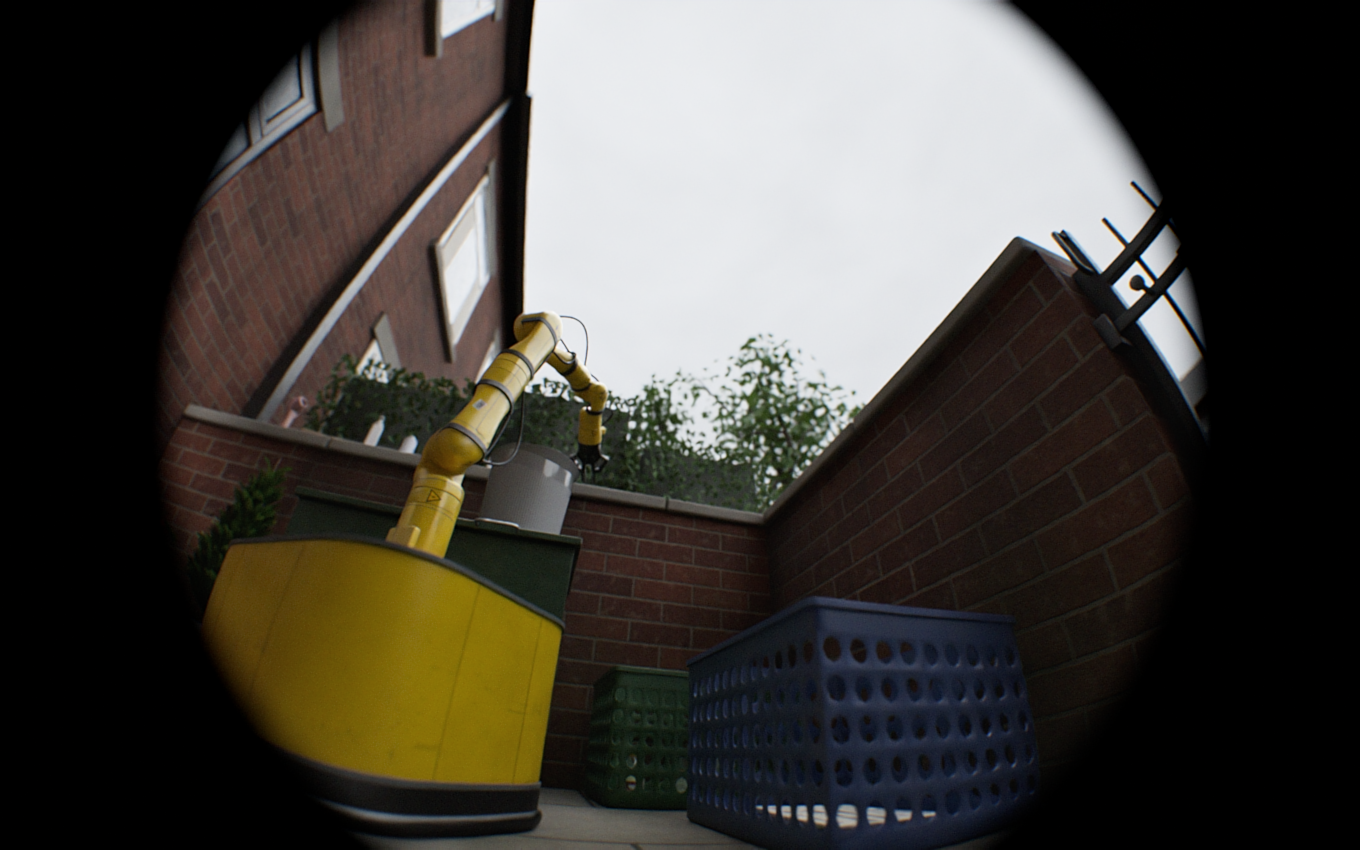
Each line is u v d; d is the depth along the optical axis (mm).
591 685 1429
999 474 871
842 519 1396
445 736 477
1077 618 649
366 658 439
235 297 1693
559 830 596
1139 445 607
